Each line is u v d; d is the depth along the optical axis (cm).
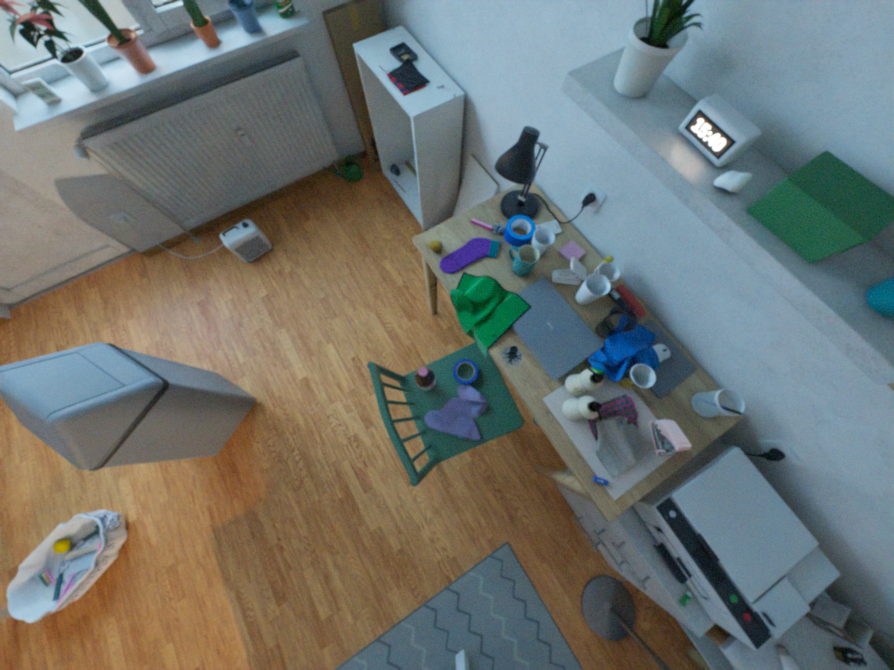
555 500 157.4
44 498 159.5
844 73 50.4
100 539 150.5
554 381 101.9
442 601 143.9
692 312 97.2
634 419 97.1
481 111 136.9
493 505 156.9
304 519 155.6
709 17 60.6
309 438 168.0
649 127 66.3
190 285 198.5
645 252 101.0
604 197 102.9
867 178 53.9
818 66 52.3
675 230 88.6
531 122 114.9
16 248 173.6
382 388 93.3
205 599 145.2
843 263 55.4
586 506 127.7
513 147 86.9
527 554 150.0
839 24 48.5
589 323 108.3
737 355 91.5
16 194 155.2
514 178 88.5
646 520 100.6
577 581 146.3
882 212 49.3
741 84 61.6
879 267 55.1
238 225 186.2
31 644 140.2
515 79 111.0
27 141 134.3
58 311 193.4
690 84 68.6
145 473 163.0
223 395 147.2
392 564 149.2
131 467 164.0
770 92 58.7
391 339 185.7
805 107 55.9
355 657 137.6
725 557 86.2
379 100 175.0
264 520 155.6
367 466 163.3
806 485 93.4
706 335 97.1
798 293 55.3
